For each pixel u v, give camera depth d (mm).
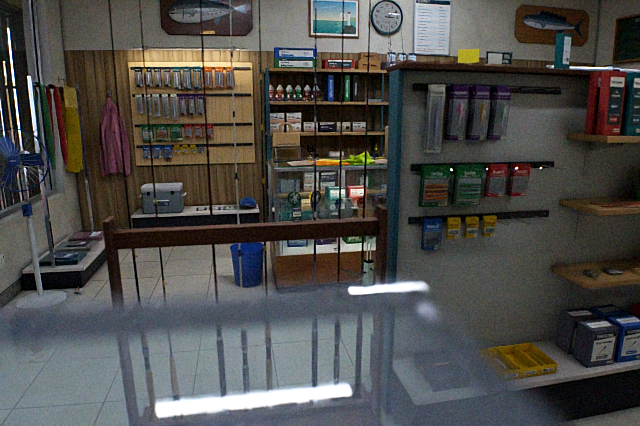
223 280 3404
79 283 3227
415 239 1755
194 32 4300
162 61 4318
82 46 4149
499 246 1836
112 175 4458
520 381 1683
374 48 4683
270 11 4408
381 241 1641
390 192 1713
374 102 4503
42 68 3811
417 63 1534
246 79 4487
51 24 3840
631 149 1863
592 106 1660
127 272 3561
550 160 1796
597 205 1713
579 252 1924
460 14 4777
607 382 1797
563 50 1666
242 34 4389
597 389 1794
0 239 2902
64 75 4141
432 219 1708
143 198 4259
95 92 4260
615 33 4815
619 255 1973
